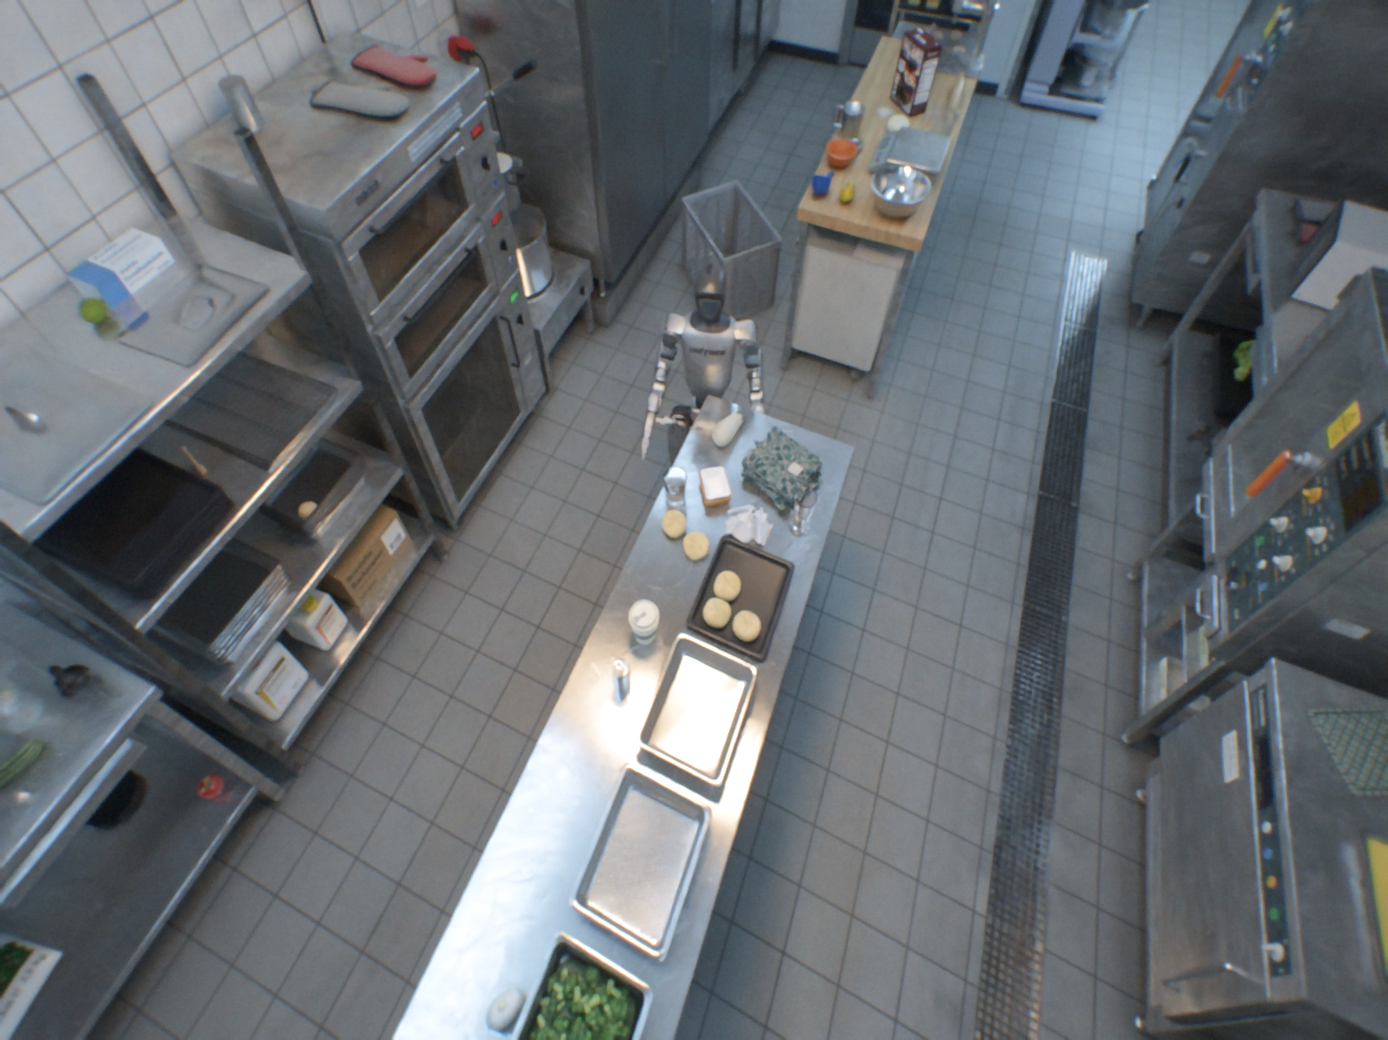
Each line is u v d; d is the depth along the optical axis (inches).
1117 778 107.85
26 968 86.70
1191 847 84.72
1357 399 77.10
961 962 95.00
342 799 106.49
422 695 115.06
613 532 132.17
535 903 67.16
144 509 81.01
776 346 159.65
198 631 90.45
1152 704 107.43
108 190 83.50
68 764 74.94
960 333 161.29
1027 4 200.11
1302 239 119.61
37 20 73.84
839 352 149.00
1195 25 238.41
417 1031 62.12
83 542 78.66
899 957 95.22
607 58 124.65
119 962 89.09
